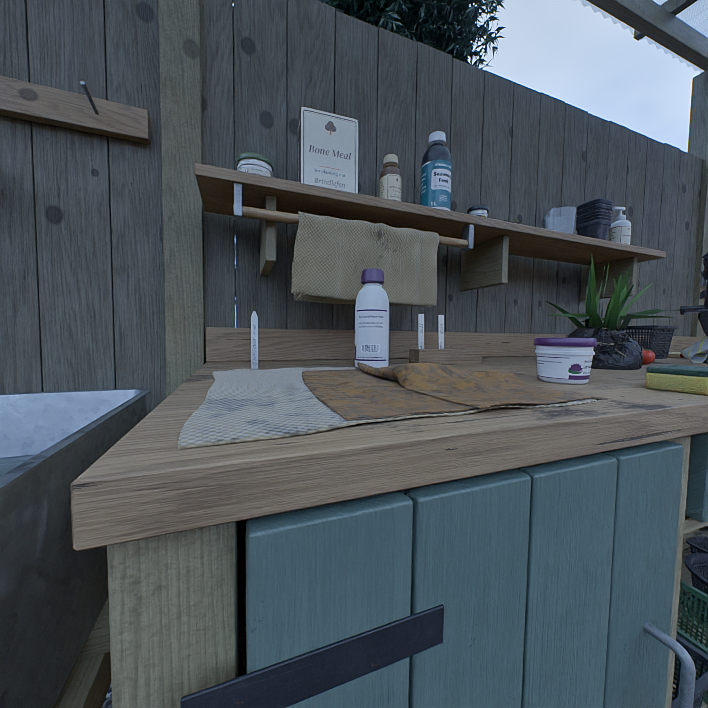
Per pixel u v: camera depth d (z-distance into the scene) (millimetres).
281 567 187
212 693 174
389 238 767
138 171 762
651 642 340
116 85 737
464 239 873
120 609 178
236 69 827
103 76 728
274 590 186
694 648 583
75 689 407
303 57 886
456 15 3466
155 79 764
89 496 150
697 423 347
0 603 273
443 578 232
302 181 753
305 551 192
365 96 958
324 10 900
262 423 241
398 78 994
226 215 838
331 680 201
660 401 355
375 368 517
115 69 735
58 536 362
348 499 200
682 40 1478
